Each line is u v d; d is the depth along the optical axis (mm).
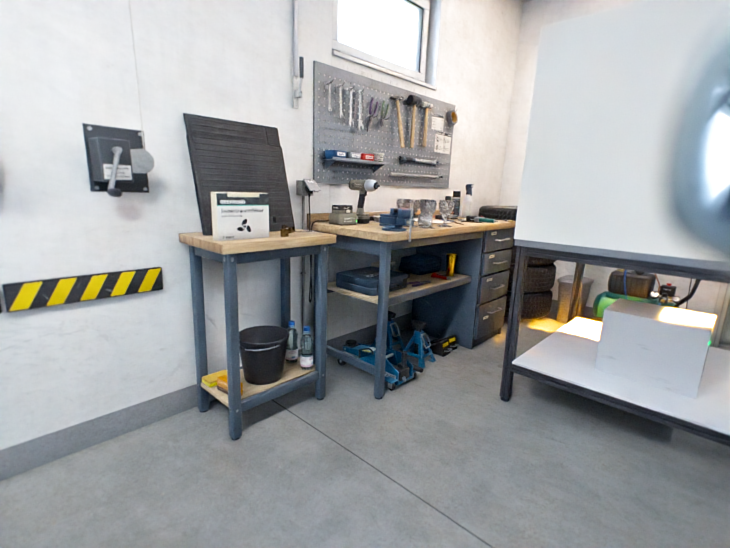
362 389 2222
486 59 3357
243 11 1827
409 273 2639
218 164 1789
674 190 166
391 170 2721
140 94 1592
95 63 1476
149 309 1755
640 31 1555
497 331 3149
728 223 171
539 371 2006
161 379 1849
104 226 1580
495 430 1896
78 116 1466
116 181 1477
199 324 1853
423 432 1856
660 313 1946
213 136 1783
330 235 1907
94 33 1461
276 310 2247
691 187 162
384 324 2037
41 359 1515
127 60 1543
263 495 1455
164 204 1723
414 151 2864
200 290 1827
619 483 1594
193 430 1813
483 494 1500
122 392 1738
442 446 1763
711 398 1807
